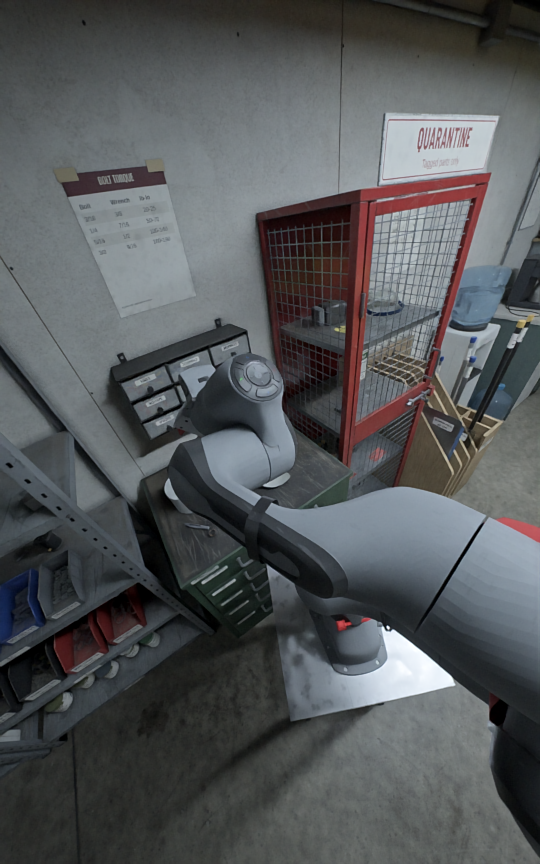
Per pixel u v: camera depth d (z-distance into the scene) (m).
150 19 0.557
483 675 0.146
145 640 1.282
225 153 0.764
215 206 0.824
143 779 1.083
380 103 0.916
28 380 0.756
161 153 0.690
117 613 1.147
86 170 0.632
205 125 0.706
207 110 0.691
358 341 0.832
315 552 0.196
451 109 1.079
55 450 0.819
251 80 0.705
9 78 0.503
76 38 0.520
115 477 1.136
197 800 1.019
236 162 0.790
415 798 0.941
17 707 0.921
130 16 0.541
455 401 1.666
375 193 0.594
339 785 0.996
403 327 0.981
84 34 0.522
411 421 1.423
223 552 0.874
